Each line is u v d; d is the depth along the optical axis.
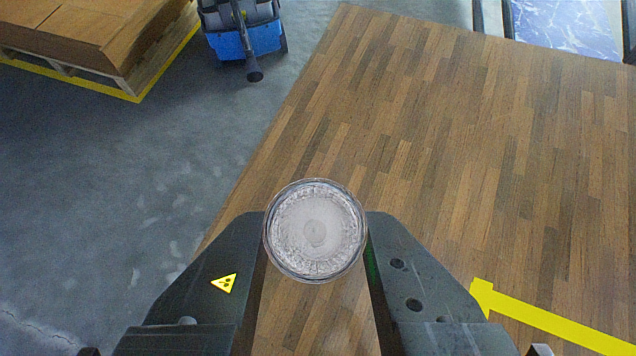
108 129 1.676
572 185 0.429
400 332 0.101
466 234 0.405
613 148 0.451
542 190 0.428
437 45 0.560
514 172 0.442
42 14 1.607
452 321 0.105
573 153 0.451
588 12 1.236
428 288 0.125
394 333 0.106
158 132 1.652
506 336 0.100
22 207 1.490
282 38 1.733
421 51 0.555
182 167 1.548
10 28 1.632
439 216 0.418
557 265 0.383
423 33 0.576
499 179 0.438
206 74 1.824
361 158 0.463
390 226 0.158
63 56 1.682
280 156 0.471
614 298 0.364
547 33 1.194
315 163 0.463
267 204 0.437
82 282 1.318
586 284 0.372
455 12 1.964
